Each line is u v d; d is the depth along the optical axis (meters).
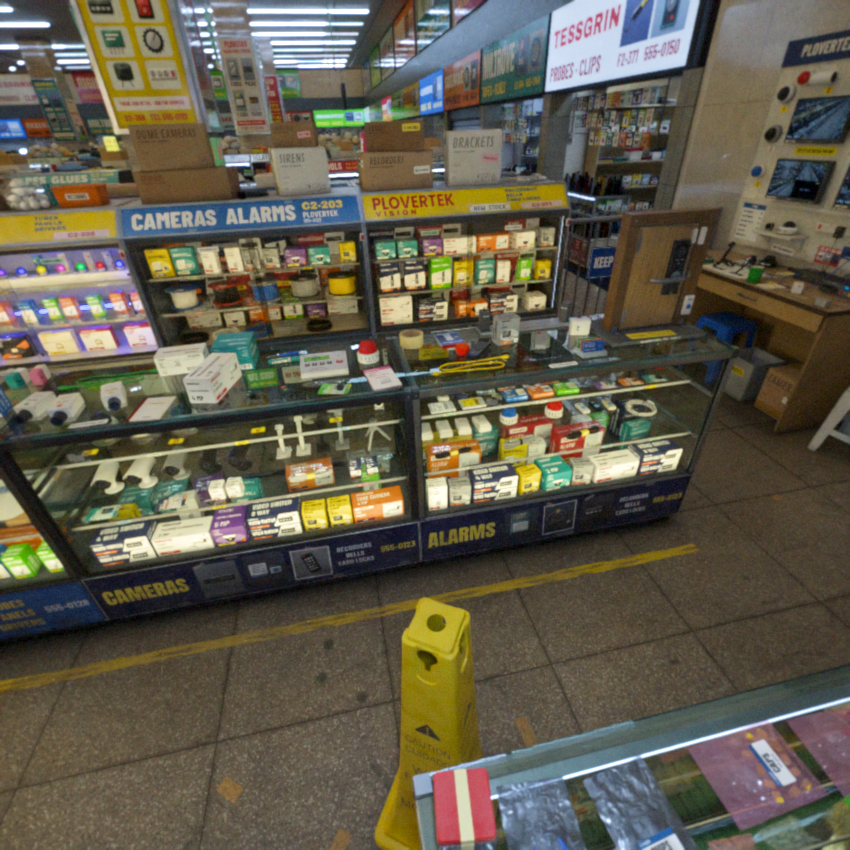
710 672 1.662
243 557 1.811
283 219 2.563
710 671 1.665
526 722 1.542
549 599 1.939
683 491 2.158
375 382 1.596
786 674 1.648
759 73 3.270
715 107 3.663
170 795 1.401
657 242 1.725
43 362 2.677
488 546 2.081
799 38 2.976
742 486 2.498
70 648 1.820
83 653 1.800
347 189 2.869
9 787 1.432
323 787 1.406
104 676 1.720
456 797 0.519
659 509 2.194
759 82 3.279
